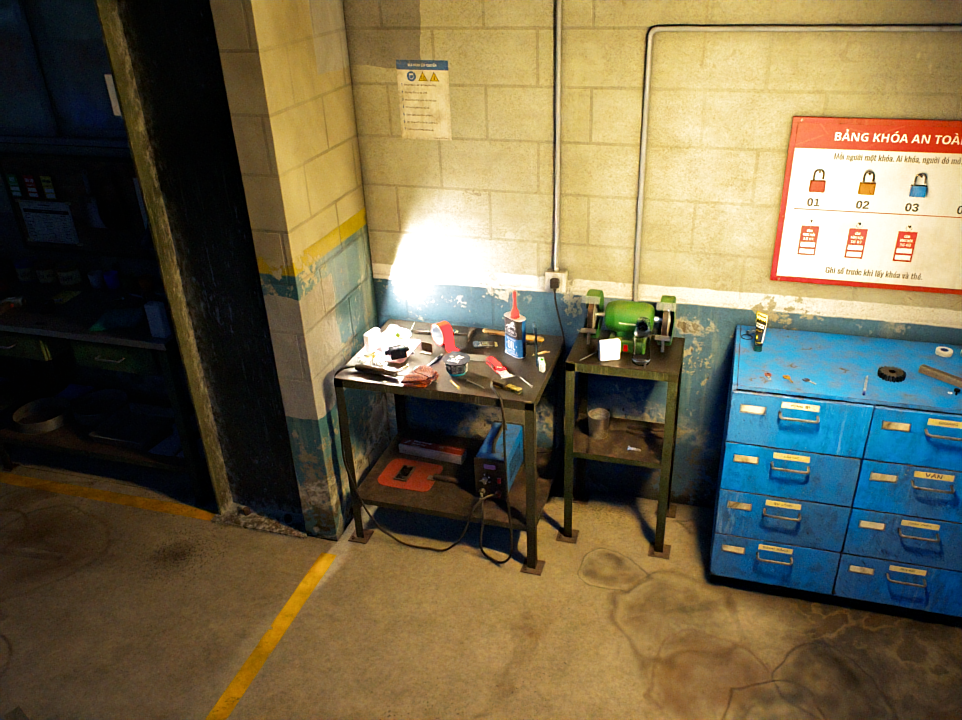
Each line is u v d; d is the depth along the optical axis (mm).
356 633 3039
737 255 3049
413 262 3460
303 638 3025
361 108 3201
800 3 2608
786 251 2976
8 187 3880
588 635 2995
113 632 3081
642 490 3676
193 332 3325
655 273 3175
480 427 3770
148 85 2850
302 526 3579
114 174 3669
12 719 2749
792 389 2721
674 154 2942
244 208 2976
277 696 2799
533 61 2930
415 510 3348
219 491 3628
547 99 2979
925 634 2950
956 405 2602
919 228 2810
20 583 3332
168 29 2728
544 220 3203
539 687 2798
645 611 3091
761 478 2882
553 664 2883
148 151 2957
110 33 2721
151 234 3033
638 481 3659
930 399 2639
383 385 3087
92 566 3409
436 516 3629
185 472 3694
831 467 2783
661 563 3319
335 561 3390
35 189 3810
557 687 2796
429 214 3333
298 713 2735
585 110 2958
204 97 2809
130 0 2718
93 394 4205
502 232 3278
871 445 2703
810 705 2700
